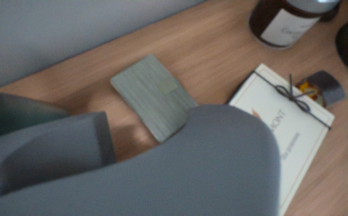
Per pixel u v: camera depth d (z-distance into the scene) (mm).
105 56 265
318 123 221
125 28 276
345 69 304
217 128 58
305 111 217
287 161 202
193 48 286
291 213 224
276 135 211
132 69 251
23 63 231
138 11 263
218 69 278
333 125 269
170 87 247
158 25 293
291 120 219
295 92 232
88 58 262
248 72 282
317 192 236
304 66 297
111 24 256
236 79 276
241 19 315
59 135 77
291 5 241
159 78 251
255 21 294
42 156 68
